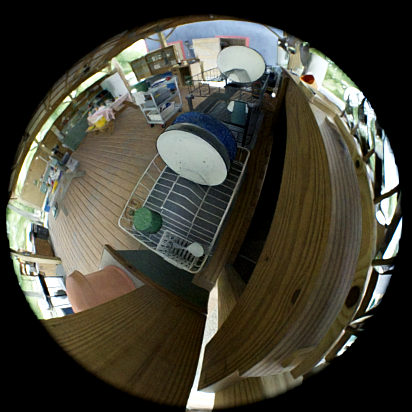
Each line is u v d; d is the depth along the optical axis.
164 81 1.251
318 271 0.072
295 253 0.131
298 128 0.225
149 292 0.375
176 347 0.166
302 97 0.168
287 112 0.363
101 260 0.470
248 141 0.558
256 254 0.692
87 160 2.142
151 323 0.222
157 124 1.995
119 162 1.835
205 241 0.457
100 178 1.819
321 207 0.105
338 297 0.052
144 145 1.863
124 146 1.950
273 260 0.186
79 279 0.214
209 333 1.025
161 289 0.428
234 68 0.301
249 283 0.235
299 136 0.216
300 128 0.210
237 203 0.485
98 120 1.568
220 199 0.492
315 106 0.137
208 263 0.420
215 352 0.136
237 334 0.135
